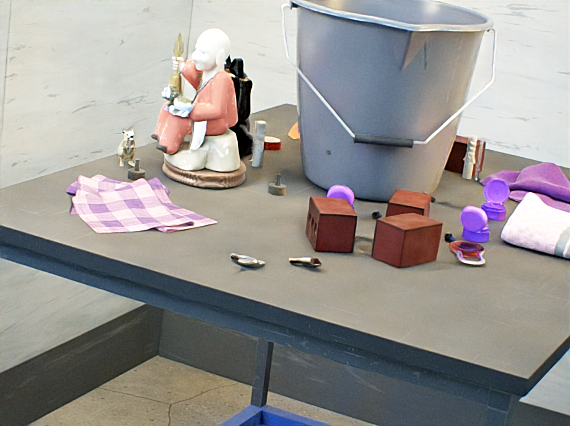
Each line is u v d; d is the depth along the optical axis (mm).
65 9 2643
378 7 2220
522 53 2741
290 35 2969
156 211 1870
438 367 1516
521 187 2196
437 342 1543
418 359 1525
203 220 1873
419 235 1788
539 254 1909
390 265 1787
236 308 1620
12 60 2531
